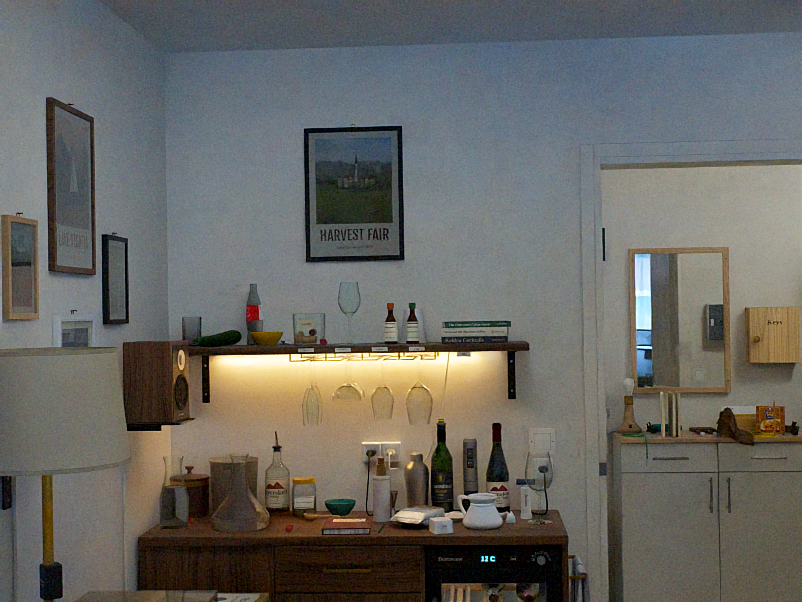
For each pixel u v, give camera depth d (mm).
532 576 3560
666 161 3964
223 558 3622
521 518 3821
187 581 3629
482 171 4022
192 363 4090
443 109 4033
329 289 4058
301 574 3582
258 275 4075
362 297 4049
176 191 4097
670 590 5625
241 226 4080
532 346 4007
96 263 3336
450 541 3548
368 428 4046
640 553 5636
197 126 4093
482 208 4022
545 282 4005
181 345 3478
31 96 2871
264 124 4076
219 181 4087
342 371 4053
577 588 3649
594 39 3997
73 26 3180
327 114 4061
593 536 3976
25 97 2832
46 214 2956
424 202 4036
